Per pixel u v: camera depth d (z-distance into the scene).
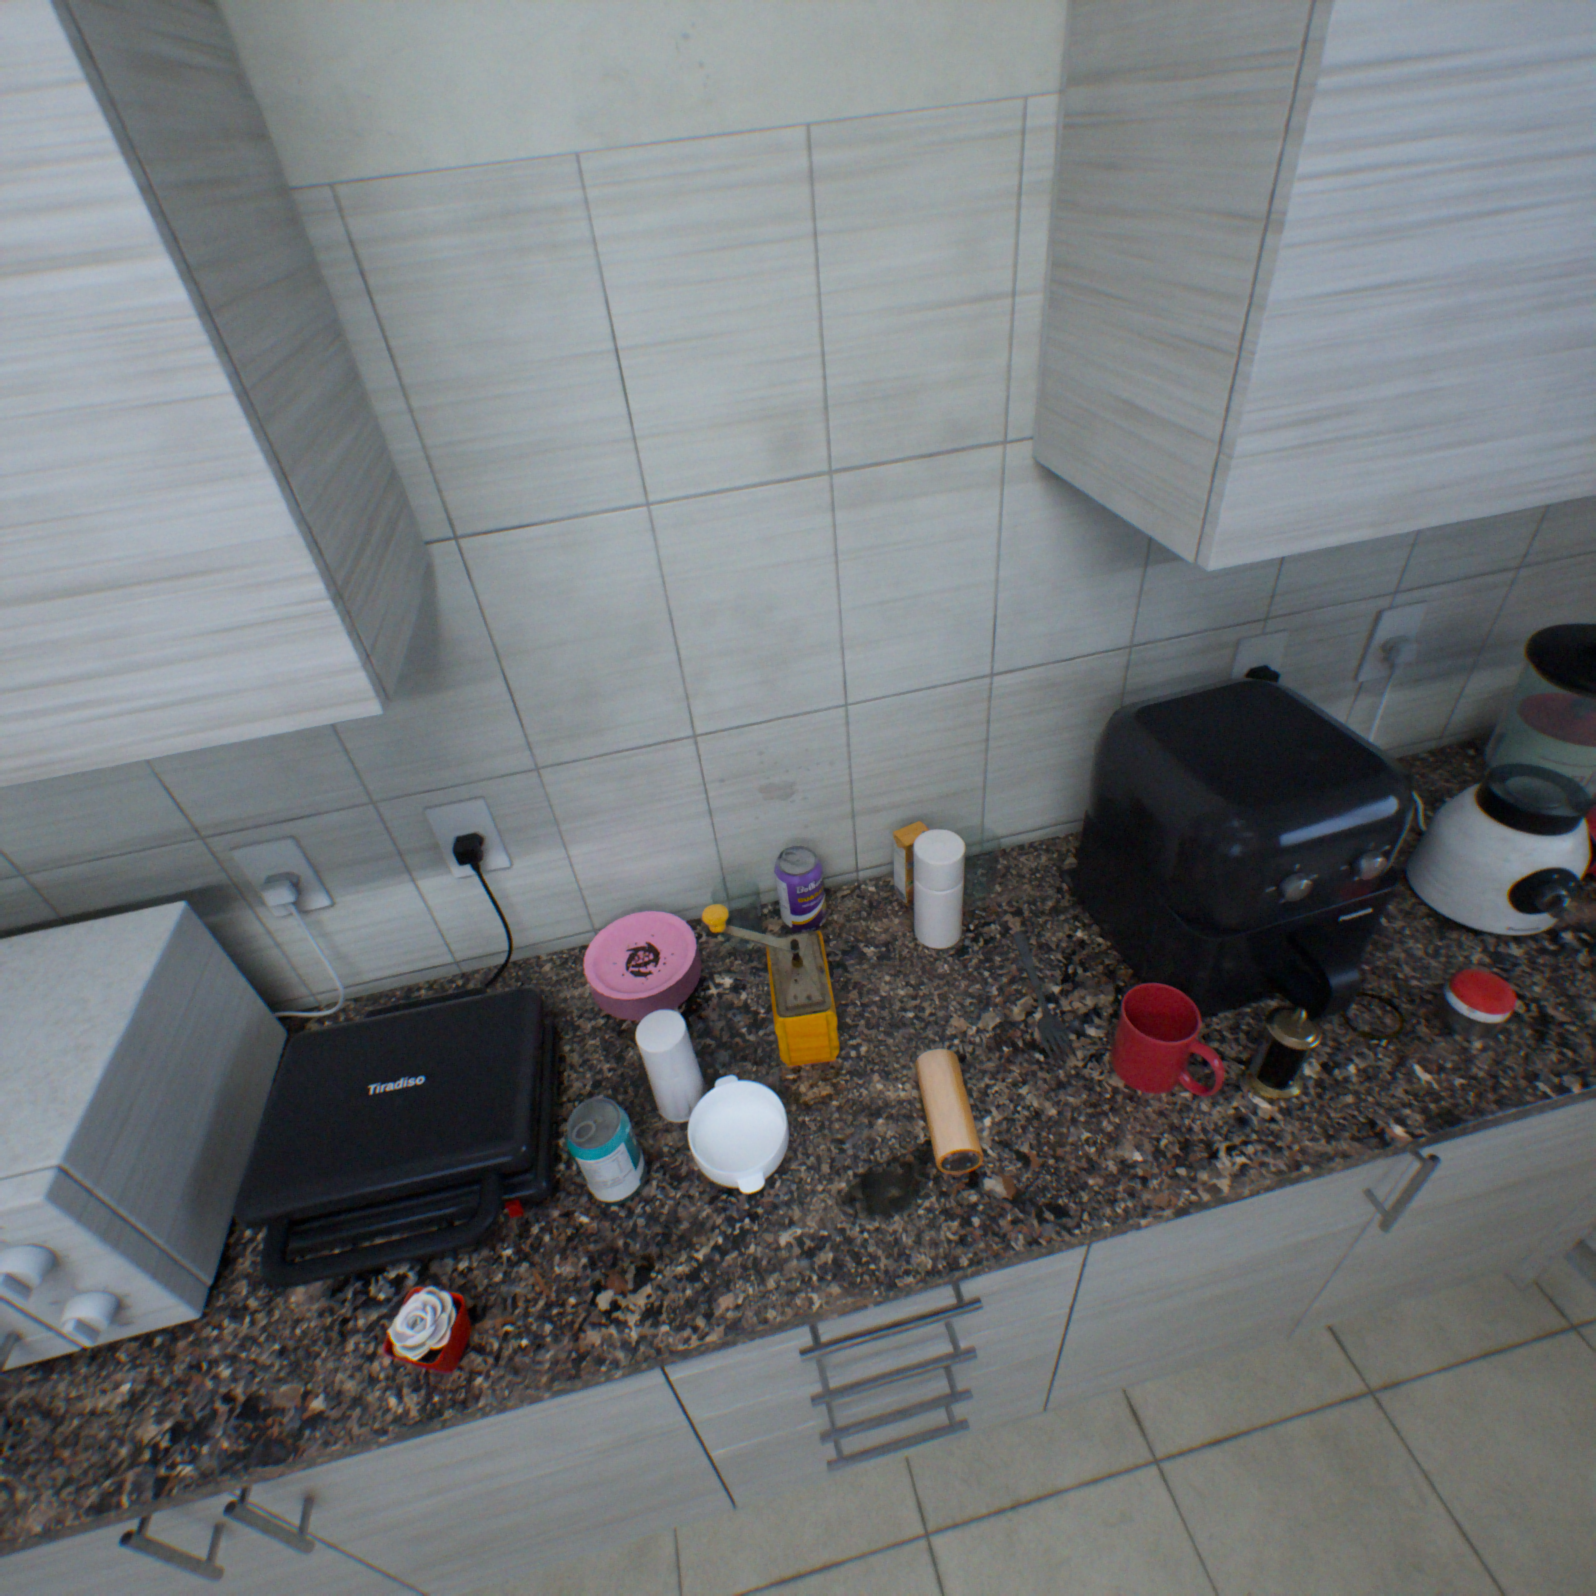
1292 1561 1.303
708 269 0.781
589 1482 1.086
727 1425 1.072
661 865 1.197
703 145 0.726
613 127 0.706
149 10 0.497
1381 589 1.183
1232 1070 0.977
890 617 1.040
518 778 1.061
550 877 1.167
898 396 0.885
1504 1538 1.300
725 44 0.690
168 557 0.550
